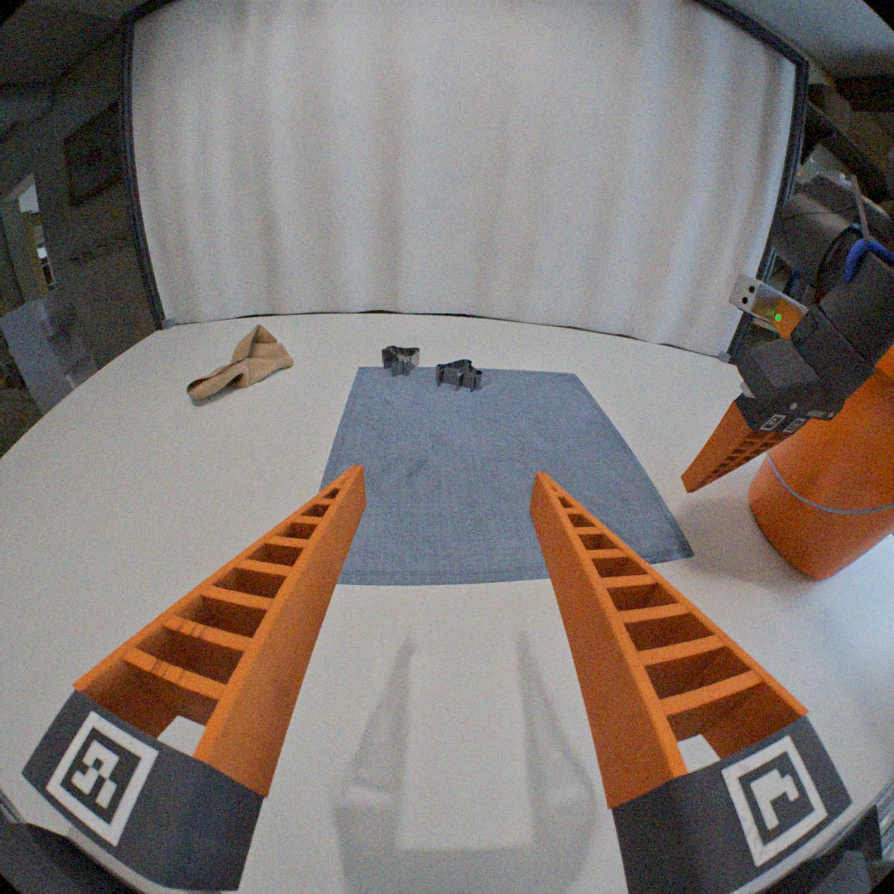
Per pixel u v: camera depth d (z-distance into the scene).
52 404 1.061
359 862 0.098
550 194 0.584
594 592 0.070
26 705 0.089
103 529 0.250
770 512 0.283
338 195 0.594
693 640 0.052
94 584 0.201
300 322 0.725
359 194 0.605
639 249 0.652
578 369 0.592
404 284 0.739
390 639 0.220
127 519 0.266
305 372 0.525
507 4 0.293
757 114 0.331
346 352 0.589
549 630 0.229
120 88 0.268
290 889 0.074
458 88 0.447
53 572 0.193
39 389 0.975
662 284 0.685
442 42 0.370
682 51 0.292
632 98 0.405
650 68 0.345
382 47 0.375
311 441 0.388
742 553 0.277
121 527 0.257
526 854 0.104
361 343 0.624
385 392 0.480
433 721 0.176
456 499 0.330
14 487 0.257
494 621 0.235
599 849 0.100
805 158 0.675
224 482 0.325
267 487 0.325
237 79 0.376
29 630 0.139
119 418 0.406
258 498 0.313
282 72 0.386
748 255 0.593
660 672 0.051
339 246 0.672
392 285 0.749
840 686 0.134
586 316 0.778
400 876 0.093
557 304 0.757
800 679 0.157
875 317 0.079
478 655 0.214
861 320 0.088
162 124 0.398
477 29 0.345
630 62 0.346
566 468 0.374
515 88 0.434
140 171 0.471
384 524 0.301
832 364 0.113
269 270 0.711
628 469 0.378
